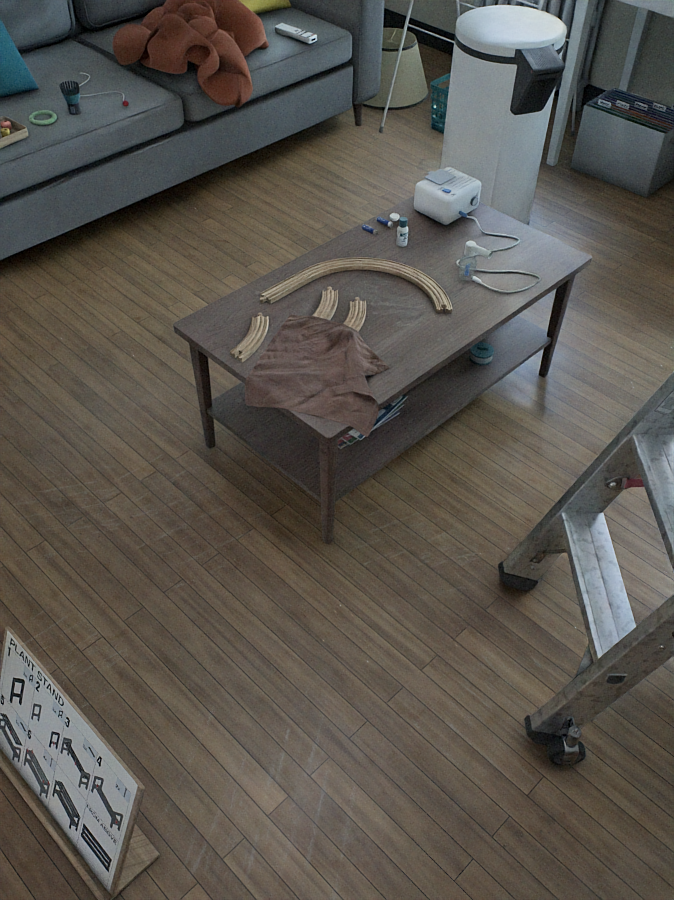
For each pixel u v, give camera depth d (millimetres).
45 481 2322
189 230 3185
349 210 3298
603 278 3010
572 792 1761
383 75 3822
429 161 3569
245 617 2035
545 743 1814
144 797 1742
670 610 1483
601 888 1638
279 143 3658
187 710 1871
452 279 2271
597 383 2629
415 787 1763
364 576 2121
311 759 1800
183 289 2932
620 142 3340
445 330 2122
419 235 2414
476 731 1848
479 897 1623
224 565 2138
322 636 2003
